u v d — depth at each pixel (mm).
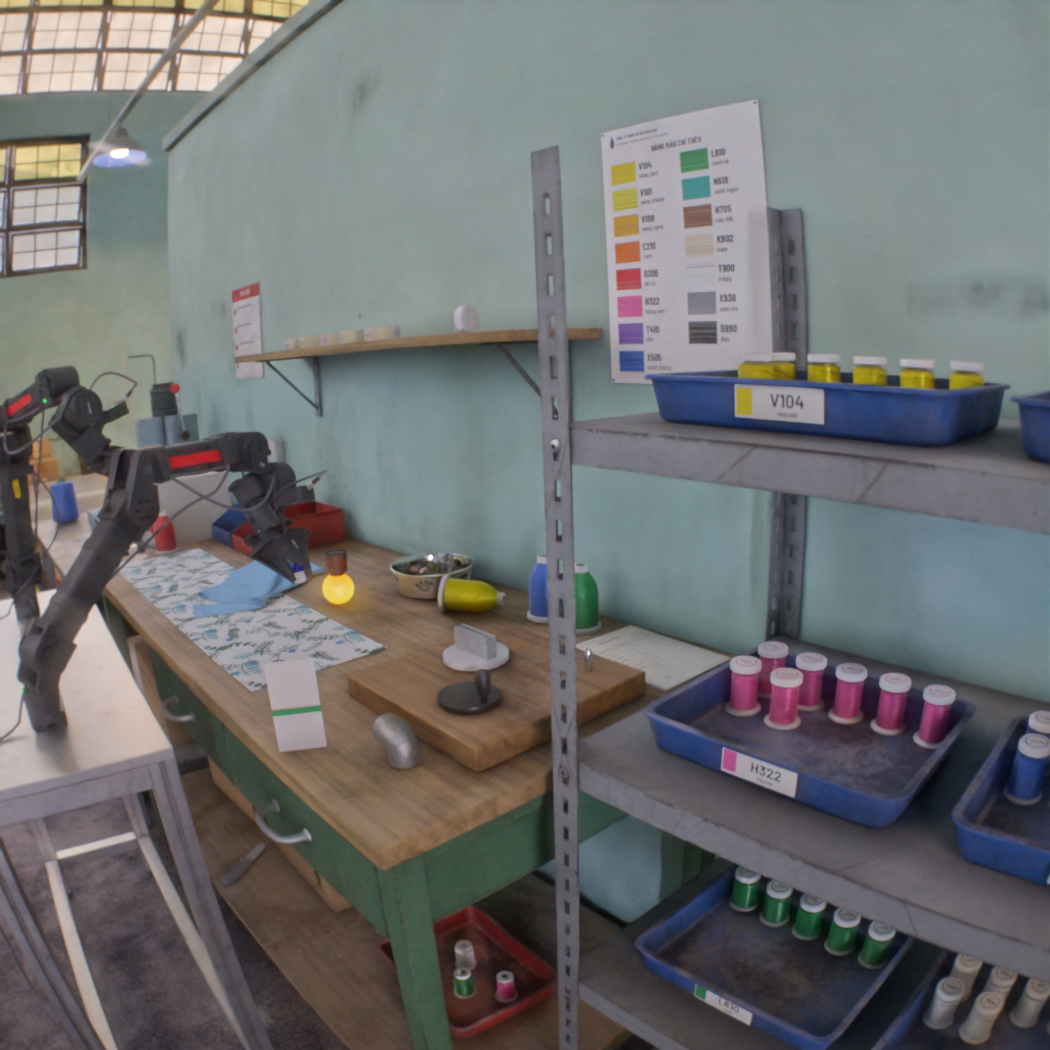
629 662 1136
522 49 1227
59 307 6201
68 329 6308
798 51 857
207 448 1178
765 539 1082
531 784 839
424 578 1453
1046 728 616
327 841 891
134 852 1912
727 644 1166
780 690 797
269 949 1356
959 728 677
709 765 739
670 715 813
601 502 1313
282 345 2129
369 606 1444
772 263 945
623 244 1163
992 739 723
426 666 1074
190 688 1141
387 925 811
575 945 840
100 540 1017
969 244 766
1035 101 644
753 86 925
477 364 1489
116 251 6474
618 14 1055
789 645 1042
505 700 961
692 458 603
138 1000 1345
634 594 1295
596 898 1525
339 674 1137
